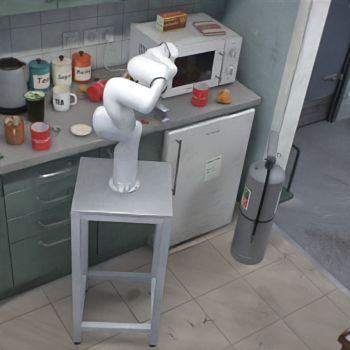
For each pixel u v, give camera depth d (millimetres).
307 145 4298
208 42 2745
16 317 2746
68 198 2583
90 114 2602
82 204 2179
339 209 3702
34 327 2709
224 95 2771
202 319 2855
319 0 2700
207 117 2755
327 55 4154
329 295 3079
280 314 2935
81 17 2751
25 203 2453
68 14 2702
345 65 4314
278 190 2900
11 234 2507
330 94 4459
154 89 1838
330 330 2885
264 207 2942
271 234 3432
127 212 2170
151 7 2952
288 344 2787
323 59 4154
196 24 2867
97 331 2601
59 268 2817
